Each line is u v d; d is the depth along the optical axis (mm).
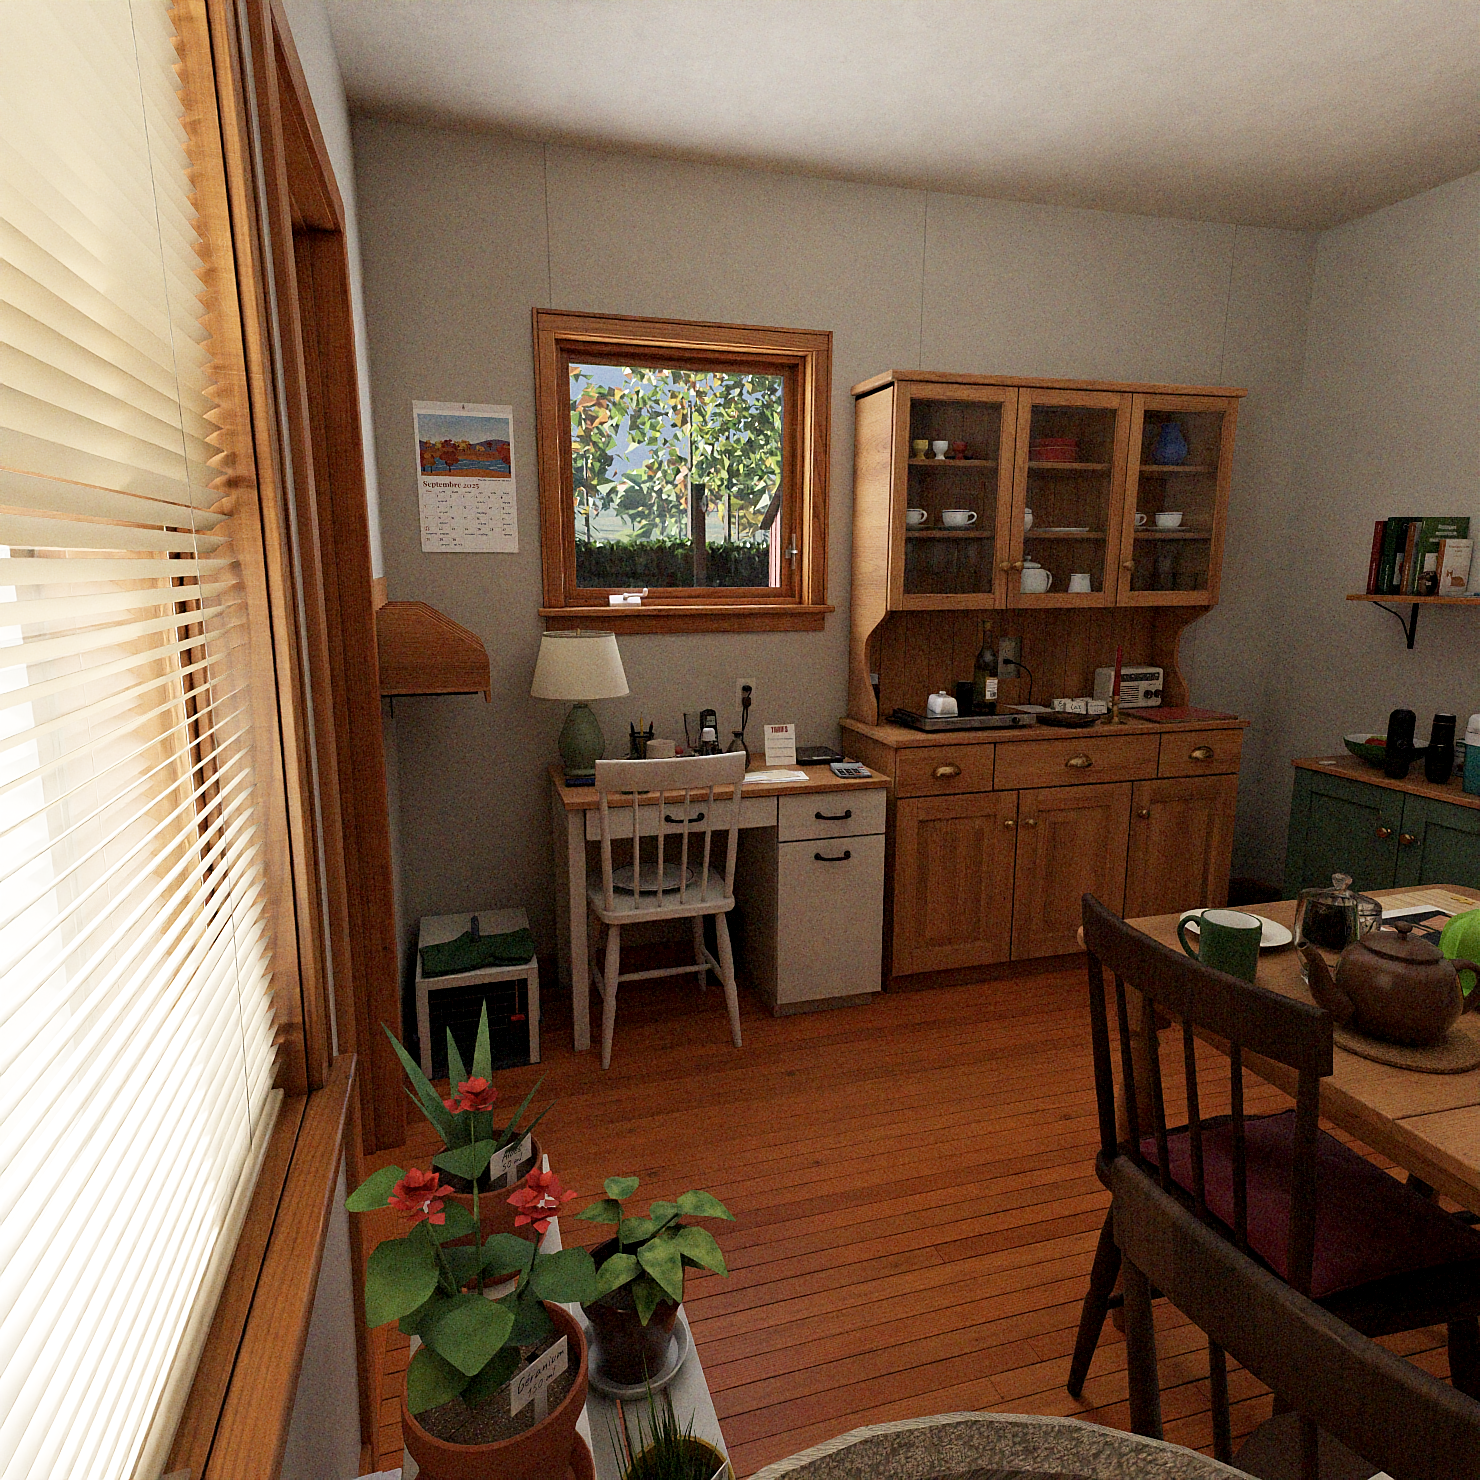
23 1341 492
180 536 787
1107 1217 1562
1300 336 3603
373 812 2145
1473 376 3059
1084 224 3275
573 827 2619
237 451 952
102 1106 567
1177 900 3314
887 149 2790
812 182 2987
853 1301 1827
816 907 2859
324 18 2046
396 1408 1609
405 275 2704
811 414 3110
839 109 2548
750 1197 2116
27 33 559
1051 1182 2175
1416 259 3218
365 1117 2248
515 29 2185
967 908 3071
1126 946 1347
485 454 2839
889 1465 337
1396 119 2669
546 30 2187
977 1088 2552
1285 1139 1550
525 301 2804
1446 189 3124
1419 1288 1280
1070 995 3098
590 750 2845
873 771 2948
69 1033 524
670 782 2496
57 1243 526
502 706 2981
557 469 2894
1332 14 2160
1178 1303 775
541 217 2780
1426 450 3204
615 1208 1242
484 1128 1020
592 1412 1139
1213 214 3341
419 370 2754
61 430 582
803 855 2817
